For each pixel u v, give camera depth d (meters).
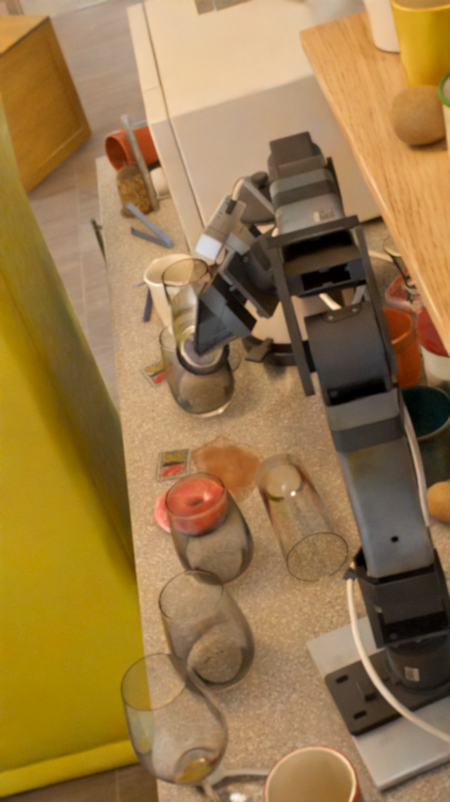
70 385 1.981
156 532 1.431
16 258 1.842
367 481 1.029
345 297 1.597
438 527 1.324
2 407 1.724
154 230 1.920
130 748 2.232
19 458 1.785
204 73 1.742
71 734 2.189
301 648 1.245
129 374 1.688
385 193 0.926
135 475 1.519
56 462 1.797
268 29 1.805
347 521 1.366
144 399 1.635
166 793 1.153
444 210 0.887
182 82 1.738
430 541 1.099
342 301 1.502
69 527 1.879
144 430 1.584
